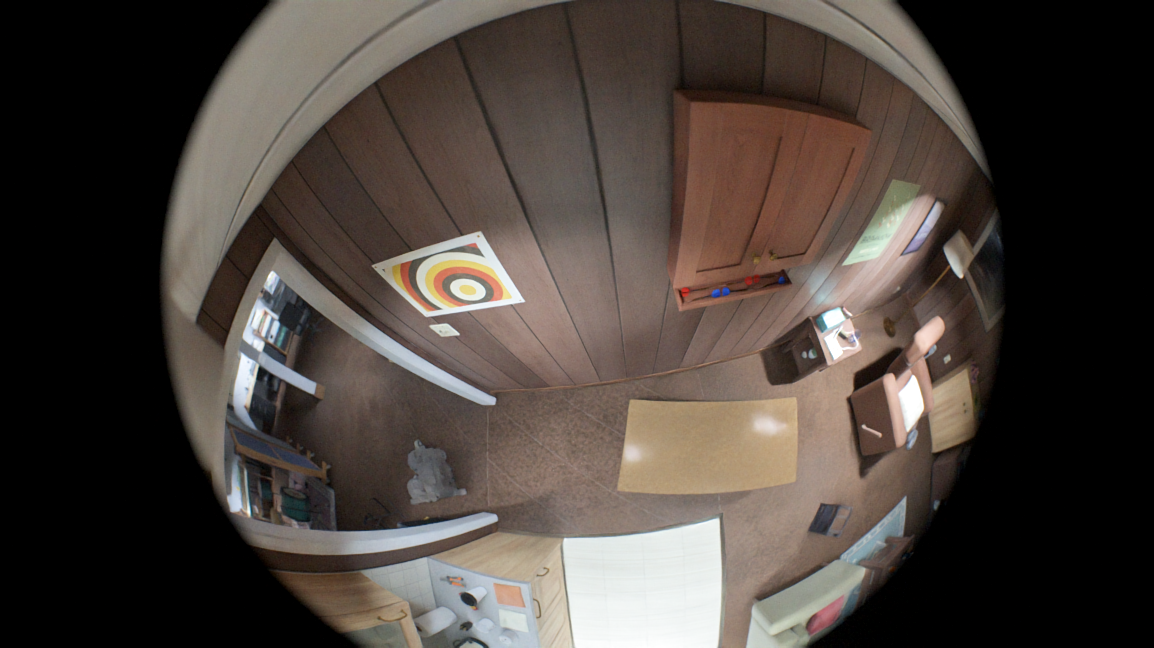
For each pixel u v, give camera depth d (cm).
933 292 105.2
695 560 108.9
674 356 170.3
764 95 40.0
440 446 194.5
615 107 46.4
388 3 5.9
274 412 222.4
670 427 143.0
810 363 162.9
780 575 71.2
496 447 190.8
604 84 42.1
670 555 116.8
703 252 72.7
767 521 111.2
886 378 96.7
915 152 33.1
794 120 36.5
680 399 190.5
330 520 125.4
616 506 150.5
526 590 62.9
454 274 85.7
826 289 117.9
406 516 149.4
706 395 187.3
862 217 68.8
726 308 121.0
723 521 123.8
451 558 79.4
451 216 66.1
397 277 83.7
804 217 60.8
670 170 59.7
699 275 80.6
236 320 28.6
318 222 56.2
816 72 30.7
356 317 91.7
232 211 12.6
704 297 96.3
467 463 183.7
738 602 67.7
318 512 118.7
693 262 75.0
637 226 74.9
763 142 43.1
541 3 26.6
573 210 68.9
